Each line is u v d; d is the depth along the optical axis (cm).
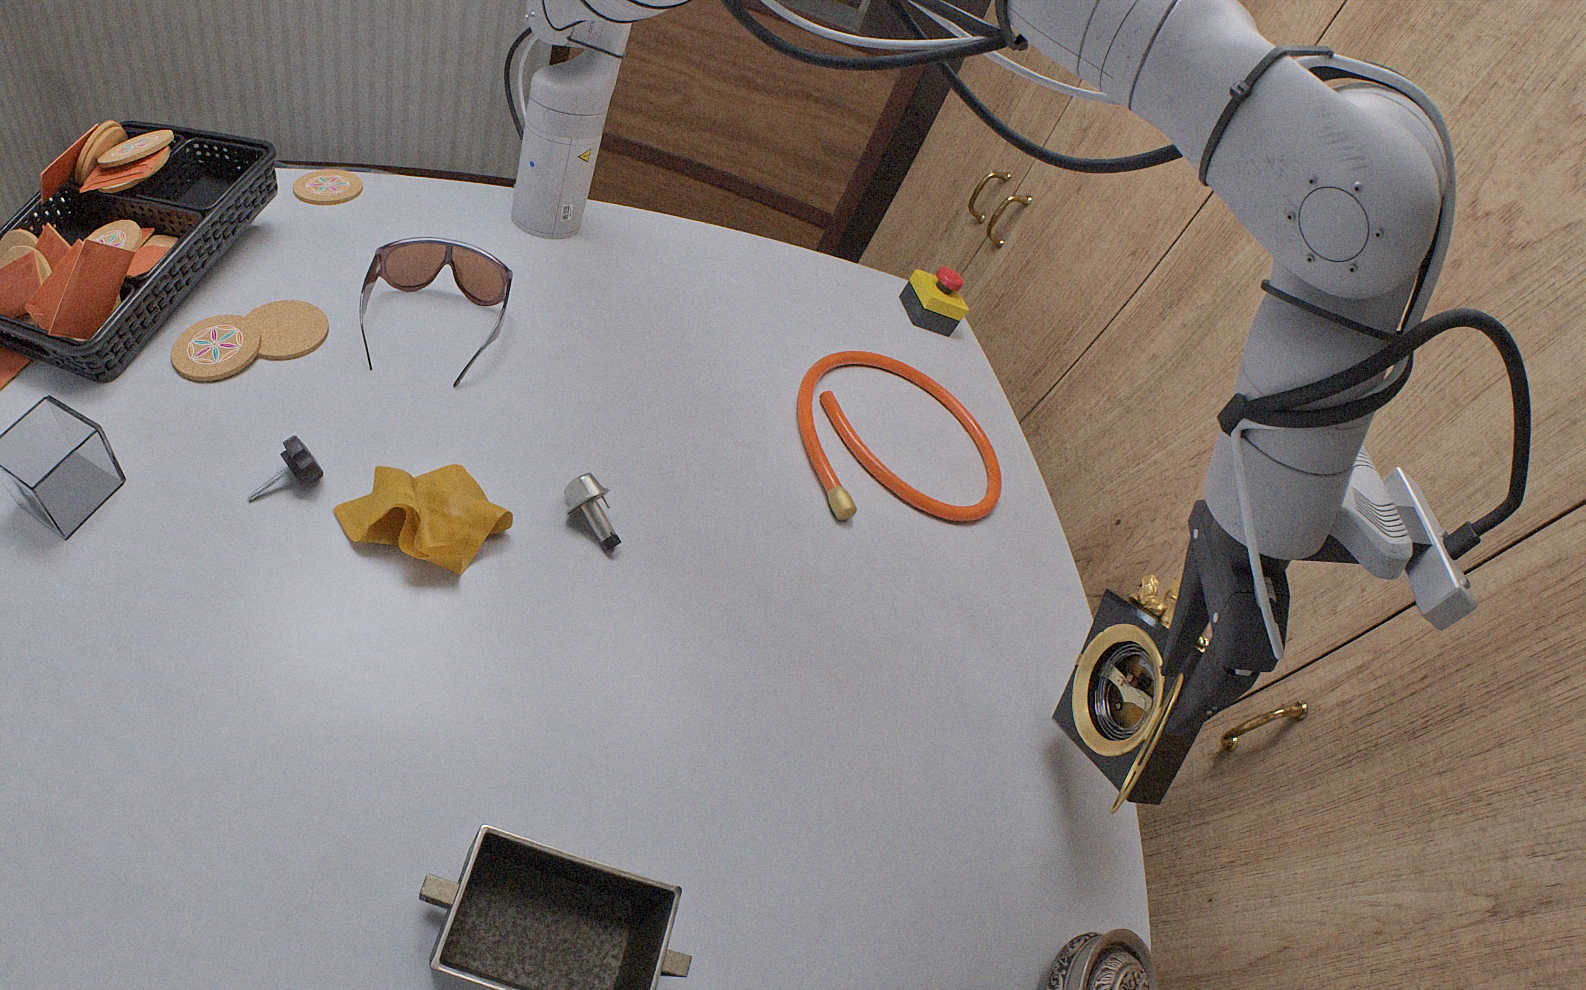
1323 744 29.3
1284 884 30.5
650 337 69.7
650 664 51.6
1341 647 28.8
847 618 53.6
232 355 65.4
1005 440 65.5
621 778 47.4
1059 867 42.2
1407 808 18.8
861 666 51.4
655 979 34.5
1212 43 8.8
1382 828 21.0
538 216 75.8
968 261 91.2
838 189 129.3
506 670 51.3
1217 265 40.9
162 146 66.1
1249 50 7.7
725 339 70.2
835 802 46.1
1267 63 7.3
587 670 51.3
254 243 77.0
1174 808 47.6
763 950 41.2
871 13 141.9
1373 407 9.5
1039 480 62.8
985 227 85.3
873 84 104.7
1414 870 16.8
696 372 67.3
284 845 45.1
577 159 68.1
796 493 59.9
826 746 48.2
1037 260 73.9
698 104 130.1
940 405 67.5
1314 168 7.4
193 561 55.5
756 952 41.2
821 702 50.0
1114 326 60.1
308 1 180.6
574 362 67.2
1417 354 17.9
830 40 102.0
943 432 65.3
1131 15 10.9
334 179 83.5
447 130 219.9
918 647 52.3
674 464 61.1
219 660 51.5
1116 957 32.7
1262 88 7.9
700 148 139.2
